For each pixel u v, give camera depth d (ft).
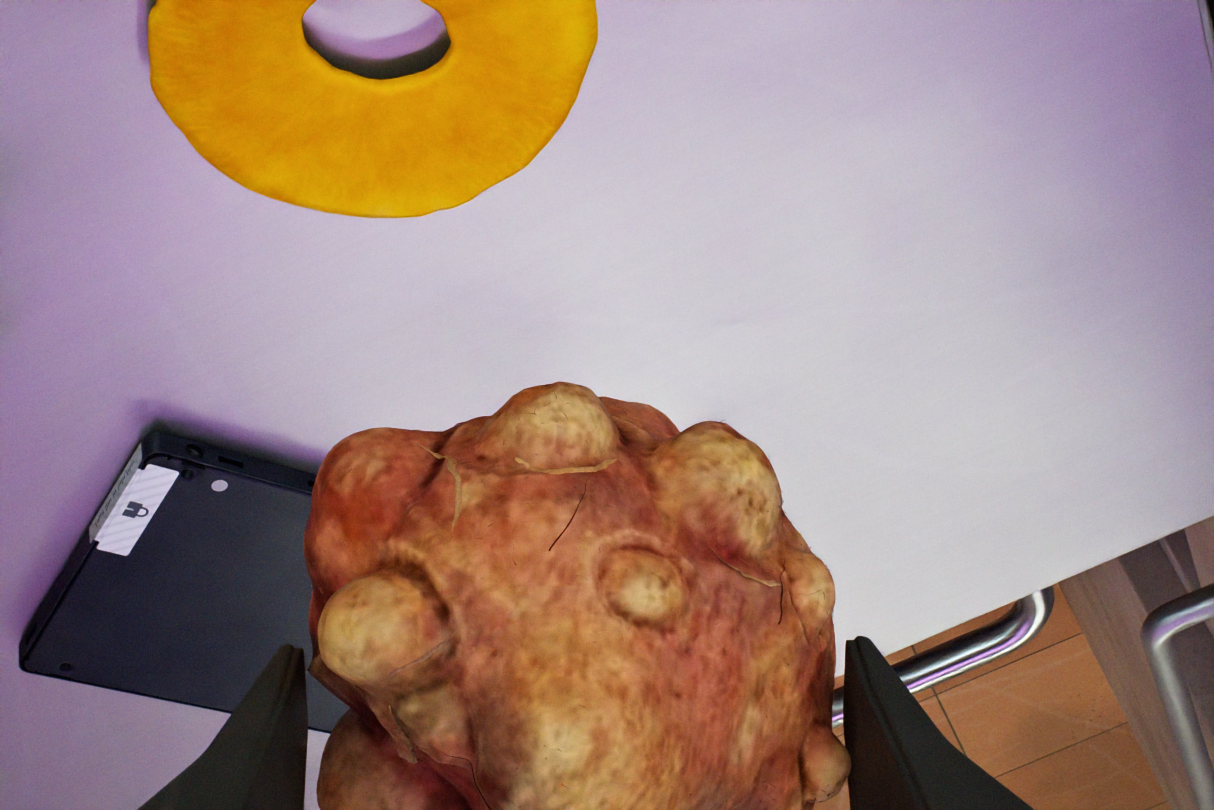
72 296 1.192
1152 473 1.539
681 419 1.381
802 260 1.303
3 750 1.465
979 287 1.356
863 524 1.504
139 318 1.215
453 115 1.133
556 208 1.227
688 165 1.227
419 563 0.739
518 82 1.127
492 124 1.143
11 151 1.113
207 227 1.179
